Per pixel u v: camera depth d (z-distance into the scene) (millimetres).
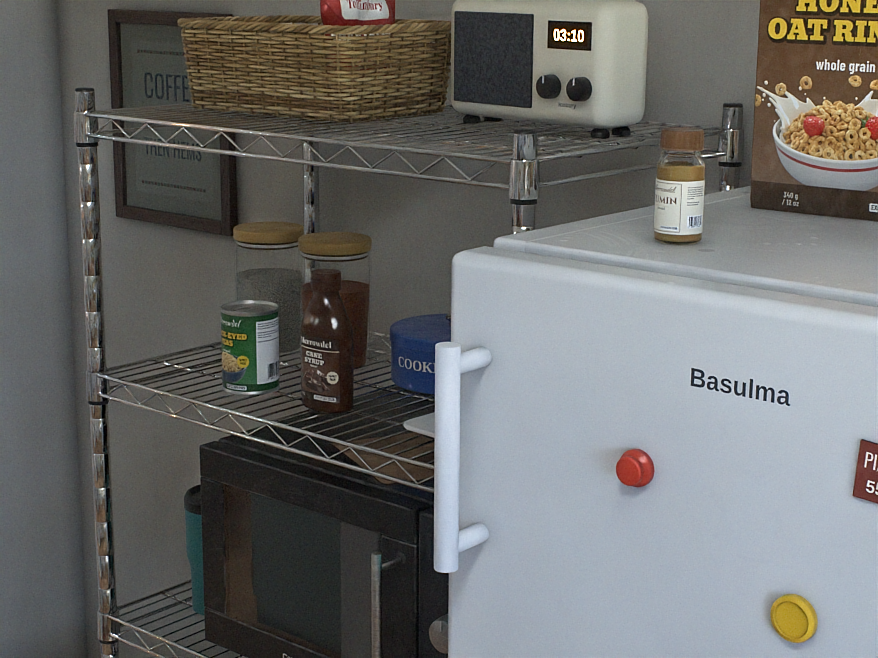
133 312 2815
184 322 2727
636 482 1280
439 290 2329
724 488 1244
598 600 1347
